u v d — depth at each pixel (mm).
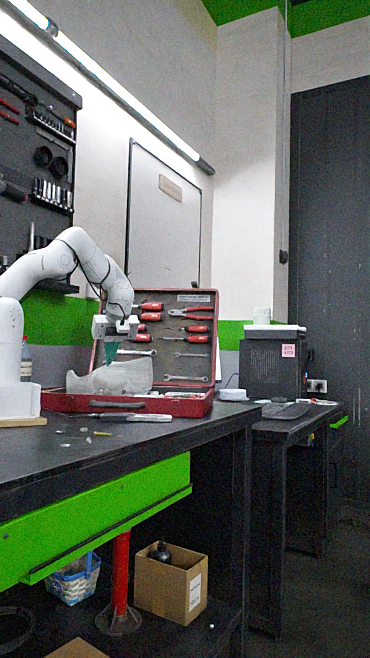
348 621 1723
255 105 3154
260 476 1662
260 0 3190
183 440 1033
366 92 3162
